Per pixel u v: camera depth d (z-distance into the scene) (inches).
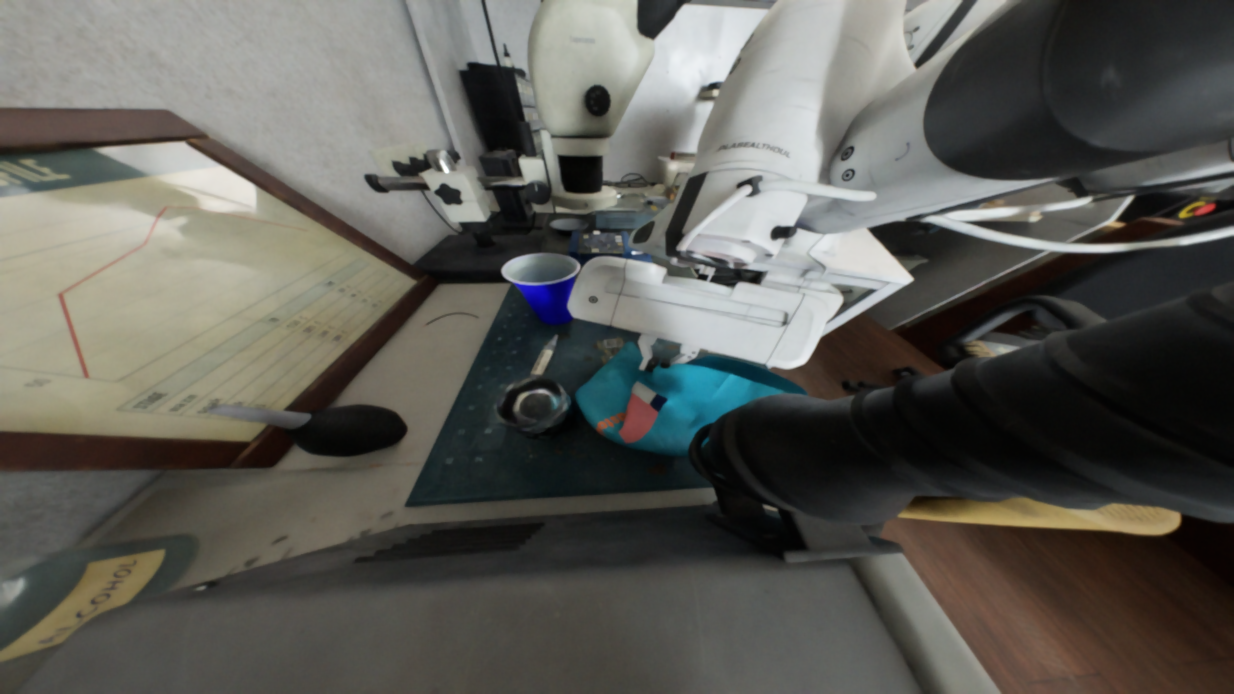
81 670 2.50
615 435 7.06
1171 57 2.50
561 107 12.01
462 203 14.73
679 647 2.70
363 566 3.77
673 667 2.60
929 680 2.54
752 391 7.30
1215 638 22.58
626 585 3.05
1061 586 24.90
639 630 2.78
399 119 19.82
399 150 19.13
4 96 6.54
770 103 4.80
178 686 2.44
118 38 8.15
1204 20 2.33
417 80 22.05
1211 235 5.98
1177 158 5.83
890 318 54.47
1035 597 24.27
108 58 7.97
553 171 15.28
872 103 5.30
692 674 2.57
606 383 8.99
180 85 9.34
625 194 38.07
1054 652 21.75
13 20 6.68
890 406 2.18
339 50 15.31
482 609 2.87
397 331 13.69
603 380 9.11
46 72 7.05
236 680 2.48
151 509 7.48
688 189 5.98
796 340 6.60
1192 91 2.60
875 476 2.33
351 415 7.38
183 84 9.41
